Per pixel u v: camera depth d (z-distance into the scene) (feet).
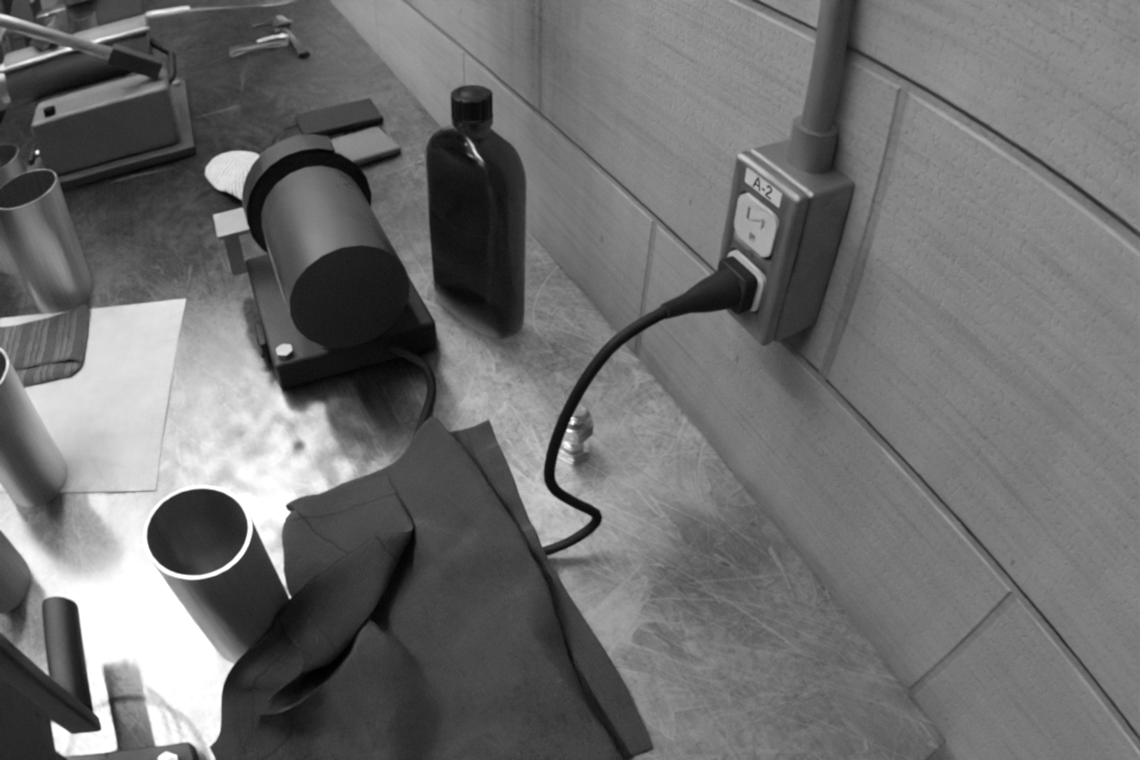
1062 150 0.784
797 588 1.400
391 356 2.079
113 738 1.114
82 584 1.437
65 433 1.831
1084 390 0.791
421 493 1.670
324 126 3.242
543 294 2.310
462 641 1.355
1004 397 0.959
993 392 0.982
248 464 1.781
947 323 1.072
